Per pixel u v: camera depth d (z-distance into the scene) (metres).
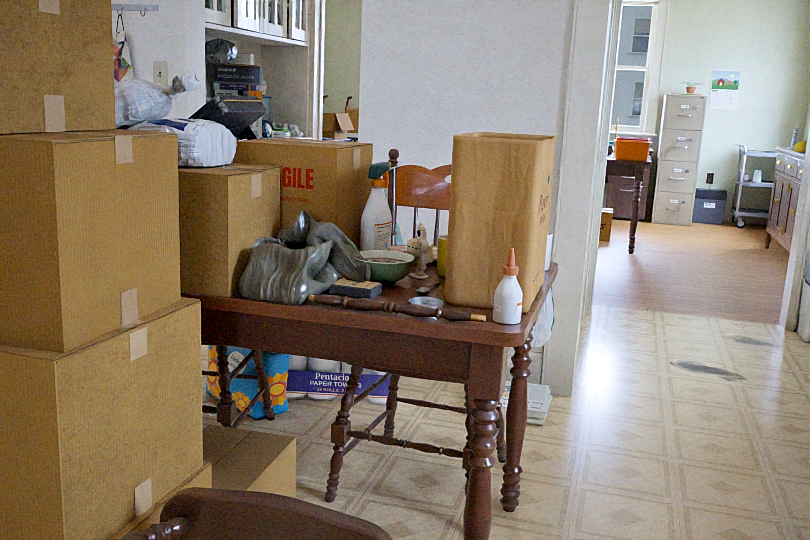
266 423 2.827
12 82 1.219
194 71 3.492
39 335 1.217
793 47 8.090
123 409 1.355
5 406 1.231
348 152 1.893
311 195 1.861
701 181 8.592
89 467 1.287
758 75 8.231
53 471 1.227
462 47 3.082
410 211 3.274
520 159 1.581
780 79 8.182
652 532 2.221
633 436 2.864
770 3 8.069
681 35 8.359
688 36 8.342
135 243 1.373
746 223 8.522
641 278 5.530
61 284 1.191
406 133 3.212
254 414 2.843
